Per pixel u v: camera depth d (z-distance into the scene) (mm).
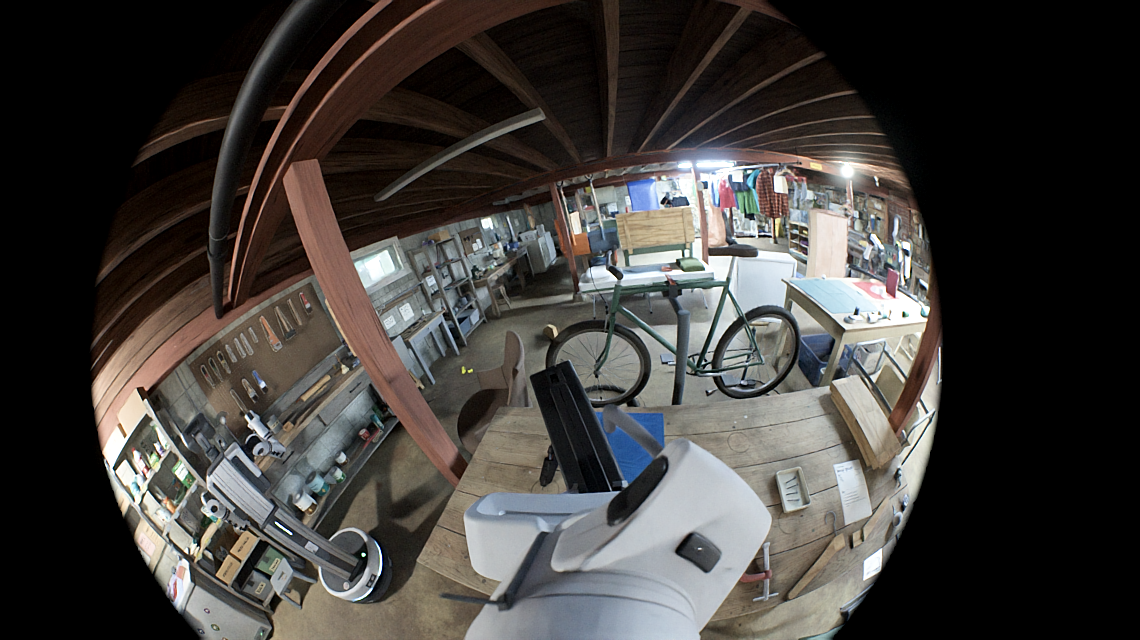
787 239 4085
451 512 676
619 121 1562
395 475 1887
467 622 790
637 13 242
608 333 1262
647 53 502
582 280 3318
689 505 60
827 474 265
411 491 1702
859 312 490
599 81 809
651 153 2294
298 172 385
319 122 288
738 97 507
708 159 2097
